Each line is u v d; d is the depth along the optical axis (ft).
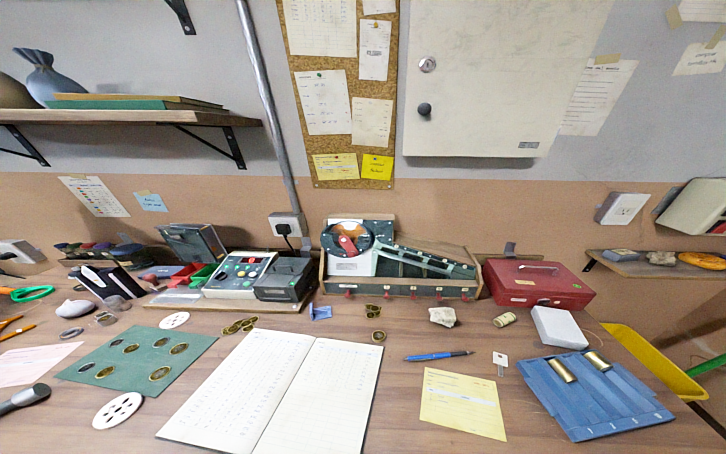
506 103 1.363
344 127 1.689
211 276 1.858
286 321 1.663
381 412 1.121
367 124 1.669
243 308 1.717
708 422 2.707
